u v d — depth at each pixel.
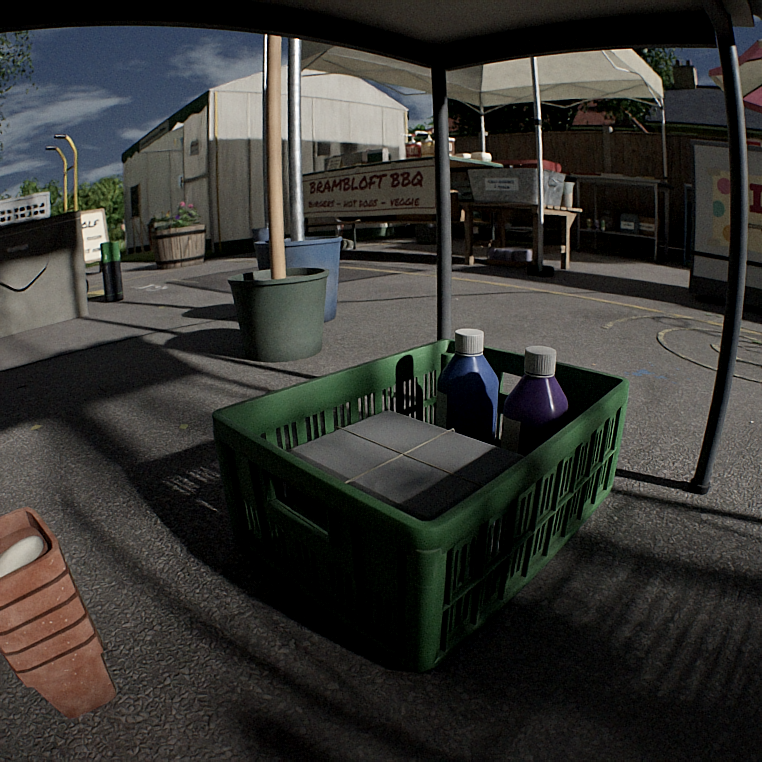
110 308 2.335
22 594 0.245
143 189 8.194
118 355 1.406
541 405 0.534
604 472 0.589
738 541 0.485
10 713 0.268
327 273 1.268
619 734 0.283
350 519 0.363
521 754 0.284
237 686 0.357
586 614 0.425
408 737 0.311
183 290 2.723
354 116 6.179
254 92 5.106
